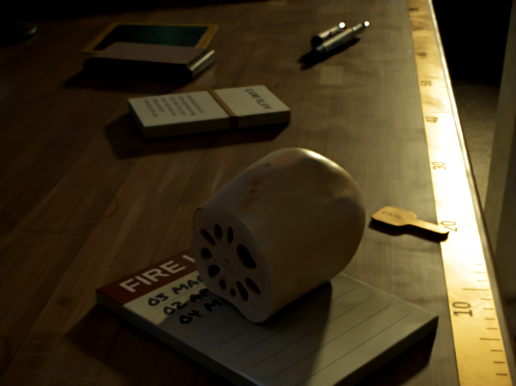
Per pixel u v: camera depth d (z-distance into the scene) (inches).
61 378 15.96
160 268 18.80
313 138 26.57
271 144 26.15
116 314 17.79
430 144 26.08
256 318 16.72
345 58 34.16
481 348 16.74
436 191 23.11
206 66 32.81
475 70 158.41
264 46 35.72
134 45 33.66
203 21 39.42
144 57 32.21
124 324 17.53
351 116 28.30
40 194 23.03
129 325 17.50
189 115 27.03
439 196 22.83
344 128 27.33
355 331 16.64
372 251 20.22
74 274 19.31
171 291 17.96
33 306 18.14
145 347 16.82
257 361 15.79
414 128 27.32
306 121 27.89
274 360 15.82
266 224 16.03
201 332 16.62
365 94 30.27
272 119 27.41
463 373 16.04
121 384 15.79
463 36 179.30
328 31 35.44
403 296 18.46
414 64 33.43
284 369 15.58
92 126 27.53
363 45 35.82
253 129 27.27
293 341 16.35
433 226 21.10
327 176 17.34
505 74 78.04
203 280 18.03
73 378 15.95
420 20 39.44
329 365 15.68
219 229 17.09
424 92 30.39
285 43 36.12
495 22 189.60
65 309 18.03
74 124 27.69
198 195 22.95
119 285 18.17
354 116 28.30
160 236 20.90
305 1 42.92
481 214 21.97
